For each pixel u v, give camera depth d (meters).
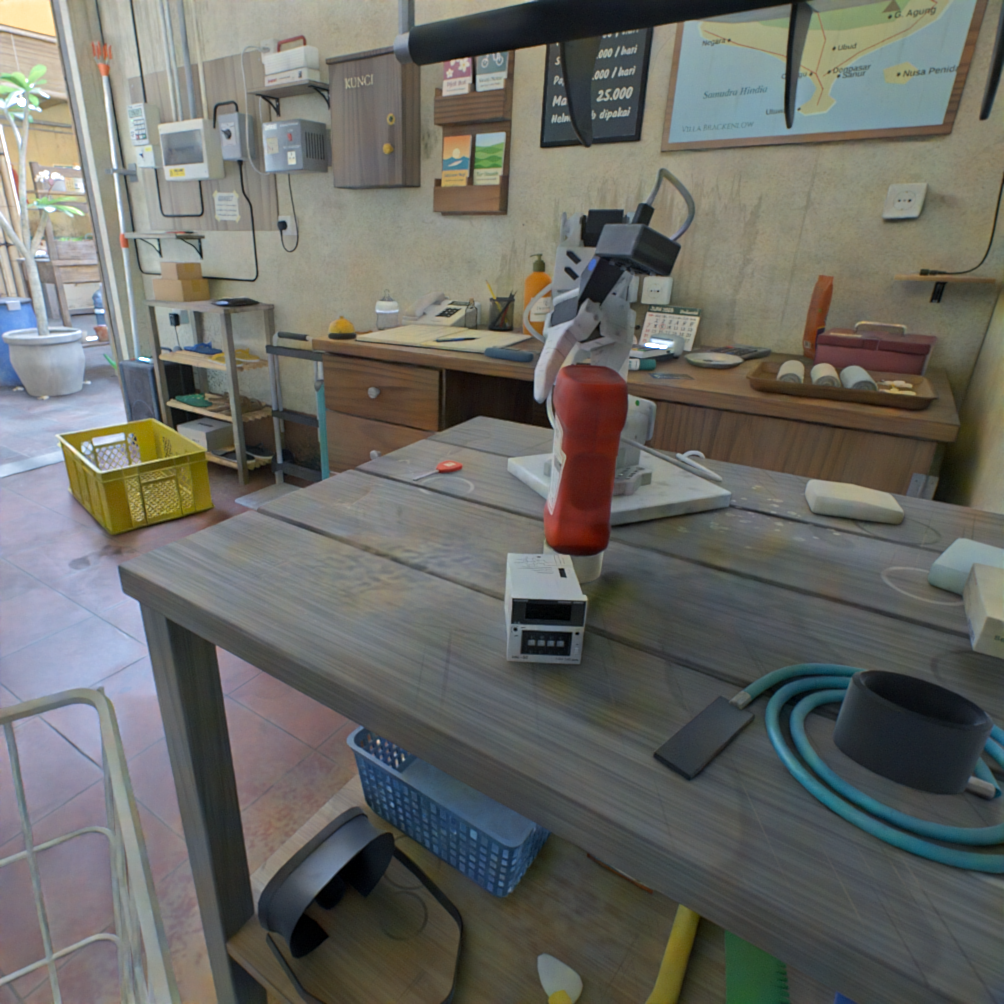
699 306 1.750
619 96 1.692
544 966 0.654
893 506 0.619
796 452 1.198
